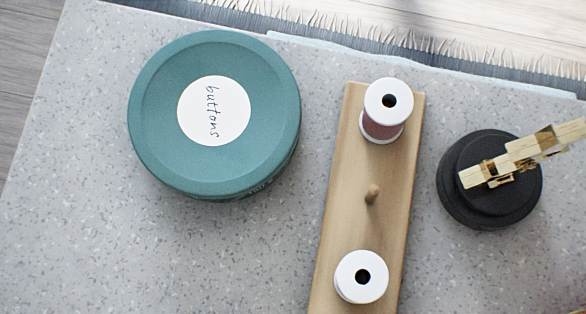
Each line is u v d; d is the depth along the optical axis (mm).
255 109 477
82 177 512
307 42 676
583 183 505
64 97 527
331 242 482
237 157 469
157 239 501
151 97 480
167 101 479
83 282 495
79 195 509
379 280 420
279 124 474
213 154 470
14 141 1468
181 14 1524
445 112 519
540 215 500
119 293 492
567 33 1503
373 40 1503
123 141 518
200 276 494
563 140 376
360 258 423
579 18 1510
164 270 496
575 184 505
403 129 500
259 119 475
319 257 480
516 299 487
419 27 1512
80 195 509
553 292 487
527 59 1491
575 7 1517
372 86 448
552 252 494
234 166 467
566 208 501
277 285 492
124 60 533
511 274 491
